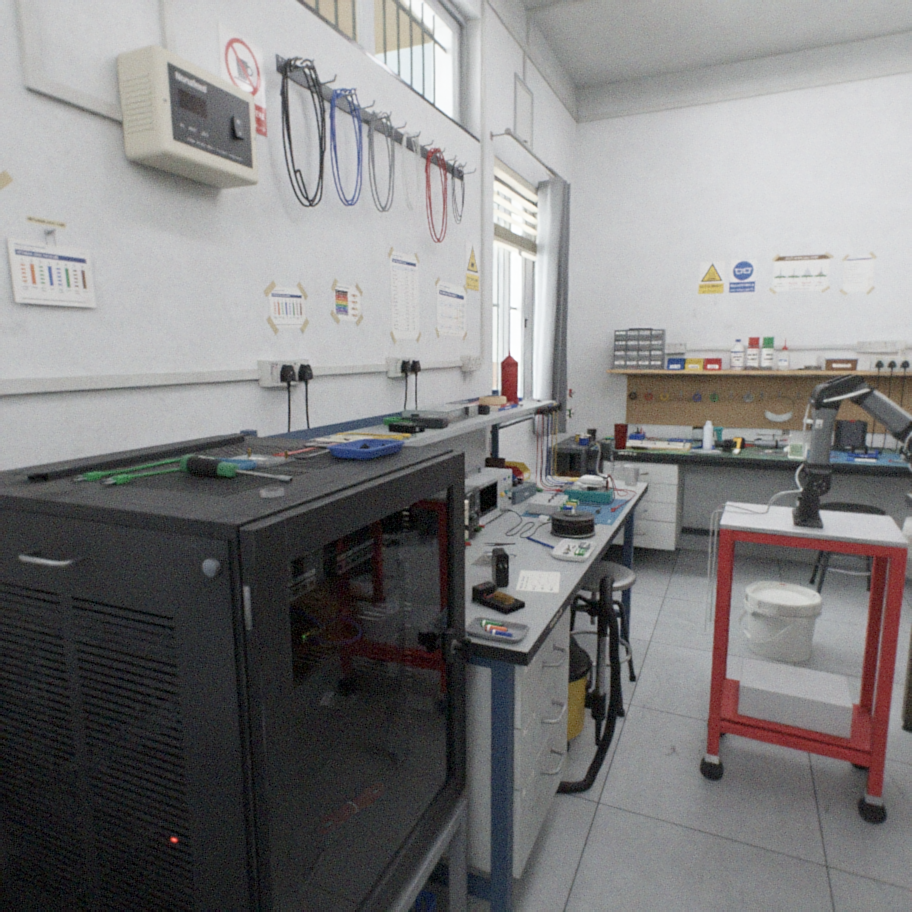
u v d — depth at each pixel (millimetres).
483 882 1486
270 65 1625
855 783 2063
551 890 1659
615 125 4261
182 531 747
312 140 1794
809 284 3956
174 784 814
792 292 3999
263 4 1591
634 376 4433
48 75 1125
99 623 825
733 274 4112
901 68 3618
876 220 3776
